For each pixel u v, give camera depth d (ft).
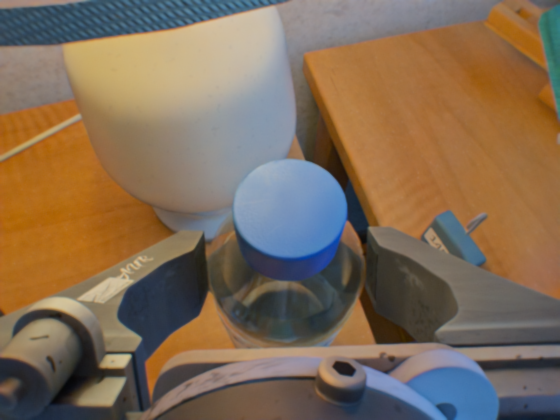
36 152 1.266
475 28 1.569
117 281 0.374
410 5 1.537
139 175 0.773
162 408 0.176
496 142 1.321
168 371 0.200
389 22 1.581
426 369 0.186
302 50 1.579
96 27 0.236
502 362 0.258
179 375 0.201
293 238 0.382
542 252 1.149
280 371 0.171
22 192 1.201
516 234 1.173
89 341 0.253
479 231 1.175
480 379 0.186
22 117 1.327
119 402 0.246
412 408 0.169
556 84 1.130
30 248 1.122
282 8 1.390
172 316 0.439
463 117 1.365
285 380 0.165
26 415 0.220
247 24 0.651
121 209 1.182
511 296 0.331
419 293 0.406
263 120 0.748
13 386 0.209
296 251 0.377
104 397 0.241
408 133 1.329
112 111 0.654
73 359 0.241
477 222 0.955
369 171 1.259
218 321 1.044
